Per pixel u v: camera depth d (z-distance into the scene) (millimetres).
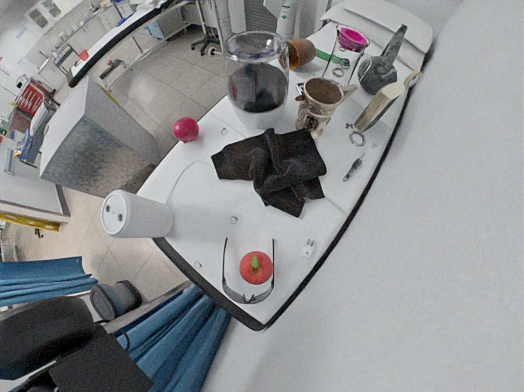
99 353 73
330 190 463
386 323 139
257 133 500
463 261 92
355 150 490
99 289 734
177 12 1407
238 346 453
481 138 116
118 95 1515
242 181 469
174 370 354
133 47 1793
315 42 616
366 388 82
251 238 436
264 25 1251
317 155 479
